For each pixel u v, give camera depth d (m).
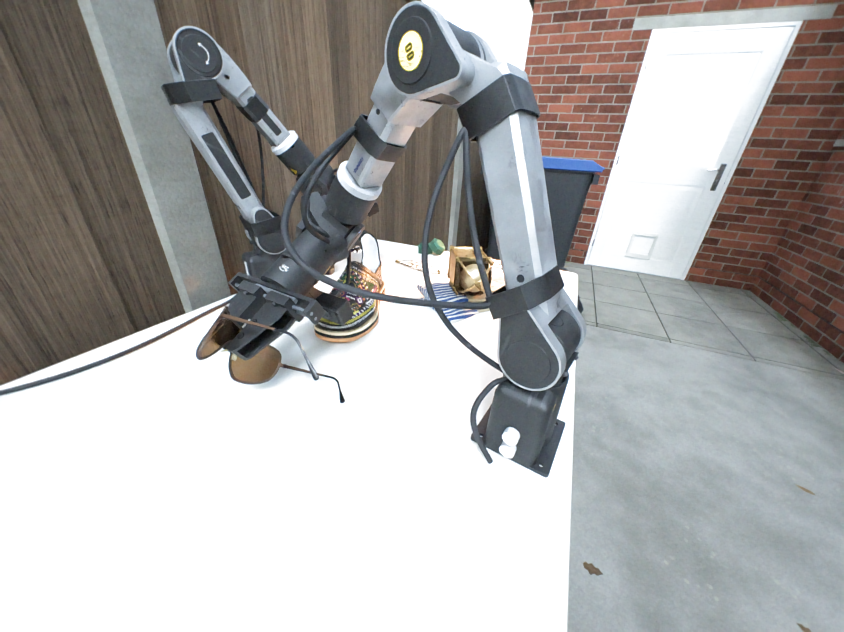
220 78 0.502
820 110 2.428
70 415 0.369
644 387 1.657
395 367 0.483
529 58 2.993
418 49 0.255
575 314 0.332
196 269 0.659
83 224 0.509
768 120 2.556
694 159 2.843
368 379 0.454
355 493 0.304
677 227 3.084
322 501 0.296
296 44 0.784
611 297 2.732
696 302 2.732
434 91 0.267
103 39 0.463
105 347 0.489
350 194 0.392
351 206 0.405
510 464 0.342
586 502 1.084
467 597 0.237
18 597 0.223
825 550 0.984
